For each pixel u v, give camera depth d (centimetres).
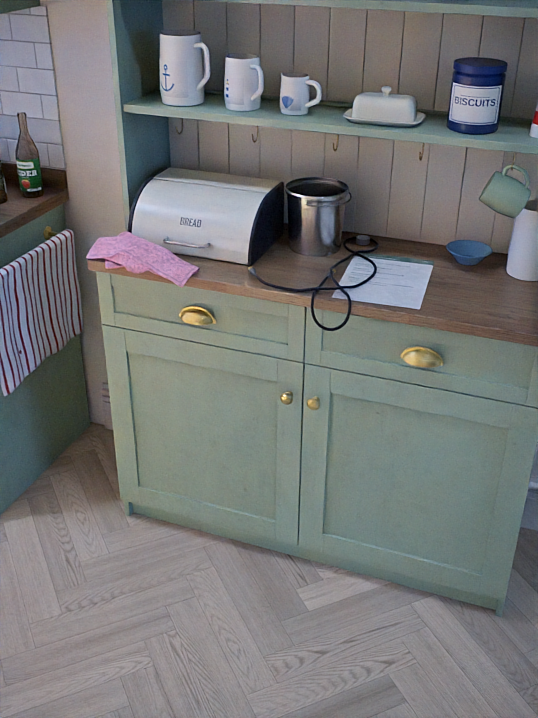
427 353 193.9
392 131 191.8
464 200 218.2
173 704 202.8
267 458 229.2
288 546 246.7
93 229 267.6
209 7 218.5
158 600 232.3
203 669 211.9
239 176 228.2
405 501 219.0
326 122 198.5
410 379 200.1
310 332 204.1
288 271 210.0
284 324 206.6
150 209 219.4
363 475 220.0
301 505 231.8
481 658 215.5
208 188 220.5
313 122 198.4
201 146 238.2
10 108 256.4
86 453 292.1
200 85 209.3
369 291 199.7
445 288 201.7
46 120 253.8
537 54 195.6
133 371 231.9
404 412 206.1
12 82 251.8
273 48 217.5
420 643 219.6
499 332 184.0
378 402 207.5
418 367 198.7
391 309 191.5
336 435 217.0
